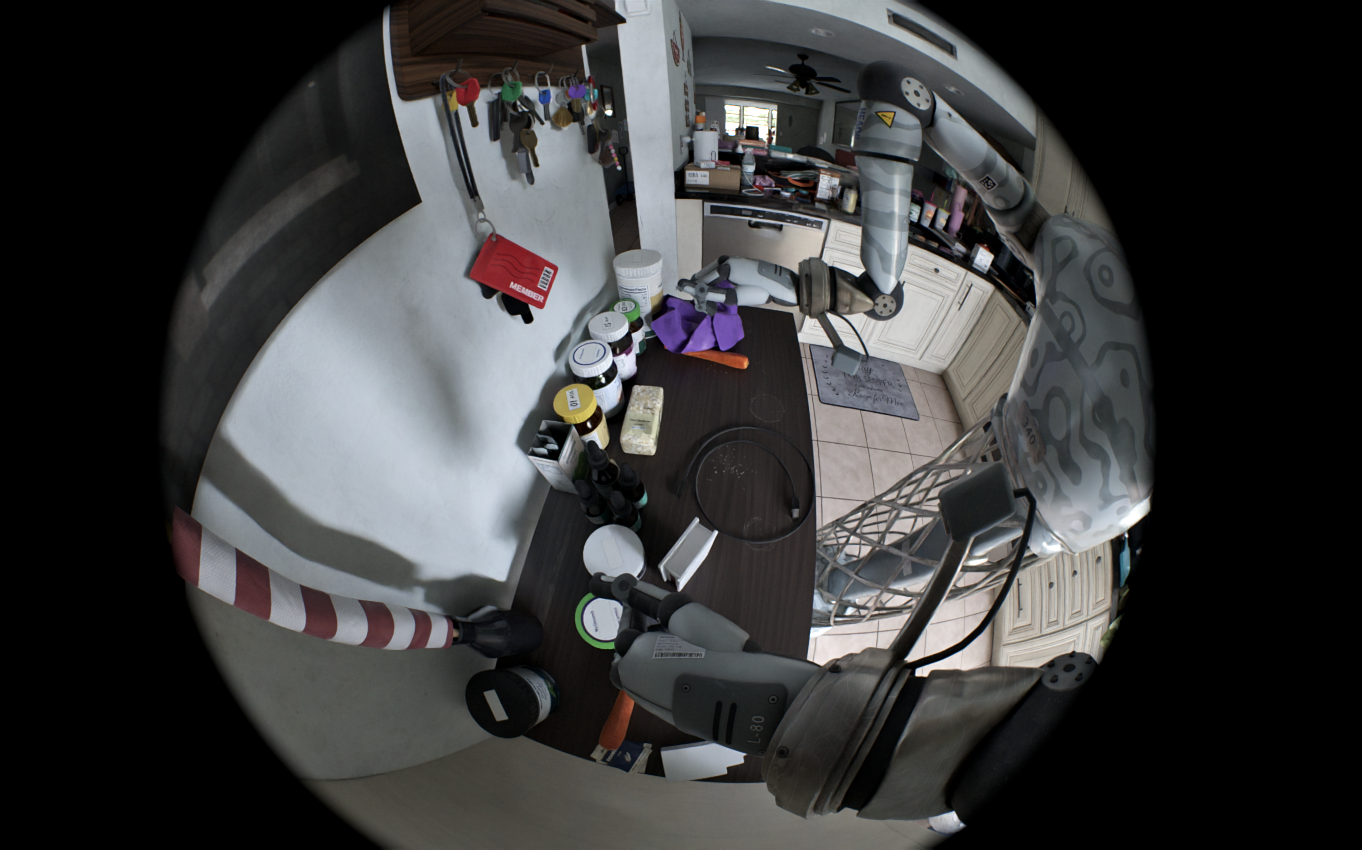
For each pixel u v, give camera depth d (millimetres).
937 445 1319
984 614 732
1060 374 83
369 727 93
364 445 166
